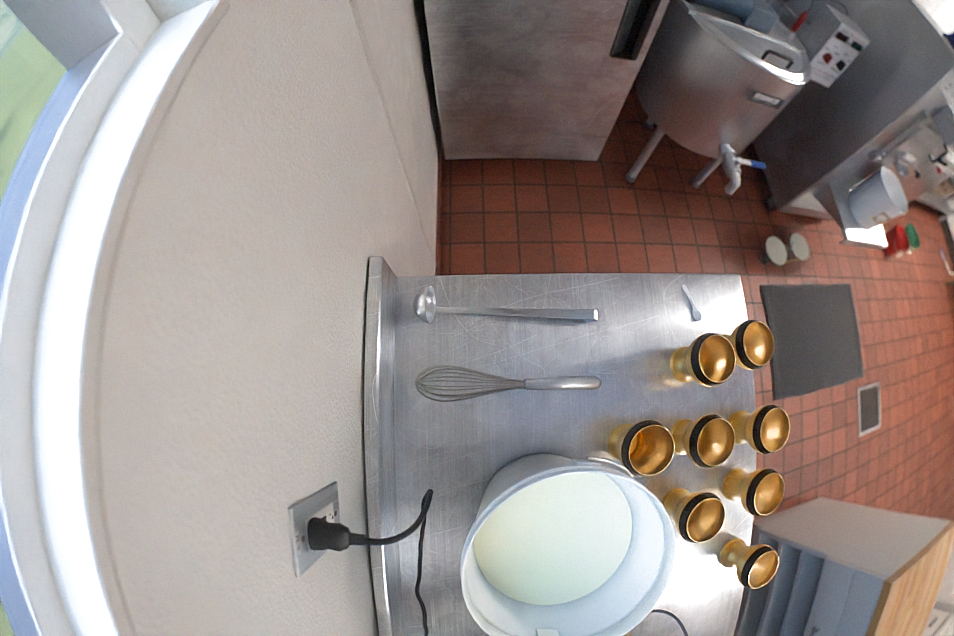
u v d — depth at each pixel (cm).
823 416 139.1
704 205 166.7
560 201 166.2
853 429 135.8
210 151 18.1
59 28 8.5
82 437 8.8
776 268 158.7
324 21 31.3
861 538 71.7
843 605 54.0
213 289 19.5
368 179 54.1
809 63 79.2
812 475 131.7
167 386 14.9
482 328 61.5
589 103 120.6
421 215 110.4
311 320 34.6
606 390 58.9
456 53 99.1
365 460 47.1
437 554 52.5
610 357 60.1
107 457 10.0
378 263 53.7
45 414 8.7
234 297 21.9
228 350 20.9
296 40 26.4
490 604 34.7
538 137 142.3
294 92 28.0
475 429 57.6
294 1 24.1
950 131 47.3
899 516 69.6
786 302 153.7
